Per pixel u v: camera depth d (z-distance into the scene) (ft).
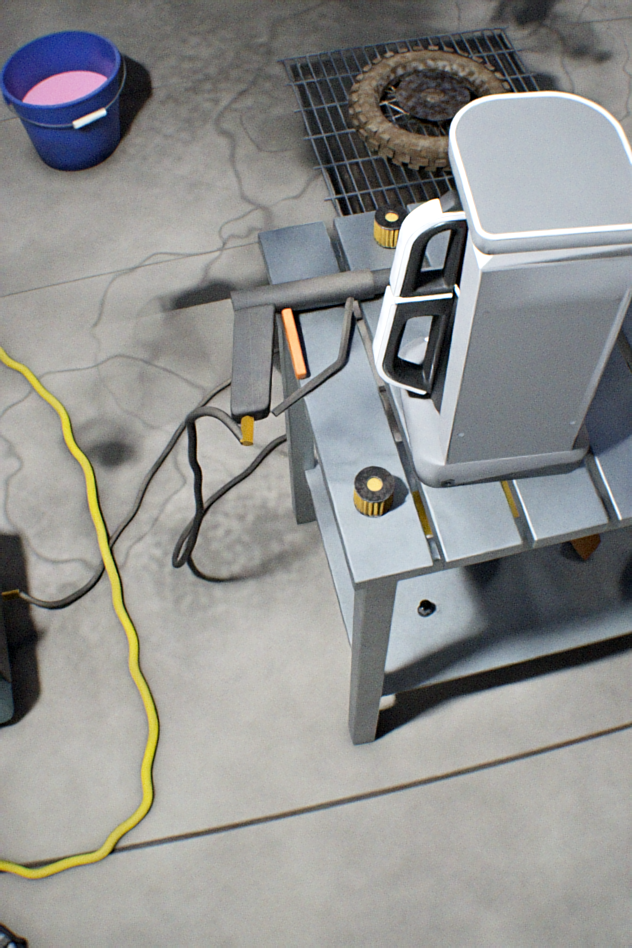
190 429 4.138
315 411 3.865
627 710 5.773
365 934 5.213
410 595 5.467
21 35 9.094
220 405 6.930
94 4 9.278
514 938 5.160
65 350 7.212
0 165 8.200
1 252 7.710
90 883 5.394
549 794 5.553
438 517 3.626
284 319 3.990
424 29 8.879
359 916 5.264
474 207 2.585
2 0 9.416
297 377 3.916
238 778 5.677
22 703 5.933
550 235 2.539
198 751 5.763
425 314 3.193
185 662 6.036
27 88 7.966
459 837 5.459
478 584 5.482
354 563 3.550
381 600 3.807
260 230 7.704
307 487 6.053
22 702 5.936
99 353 7.187
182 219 7.793
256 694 5.923
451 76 8.165
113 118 7.881
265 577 6.293
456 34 8.834
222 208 7.834
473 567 5.533
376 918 5.255
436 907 5.270
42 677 6.012
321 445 3.791
